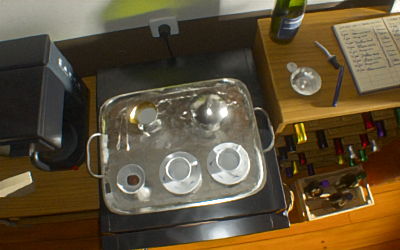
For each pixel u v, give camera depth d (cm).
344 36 89.9
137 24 94.0
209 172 87.6
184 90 98.4
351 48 88.4
